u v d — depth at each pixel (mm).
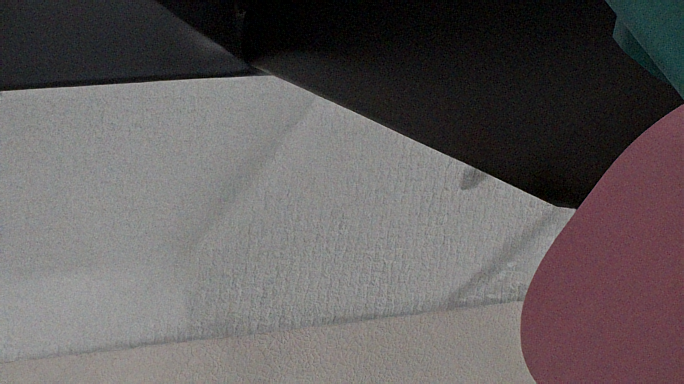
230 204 357
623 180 86
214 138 348
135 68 195
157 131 338
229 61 204
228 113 348
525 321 85
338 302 388
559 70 150
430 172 392
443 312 413
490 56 159
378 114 178
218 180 352
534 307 85
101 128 329
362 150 375
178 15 196
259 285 371
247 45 202
